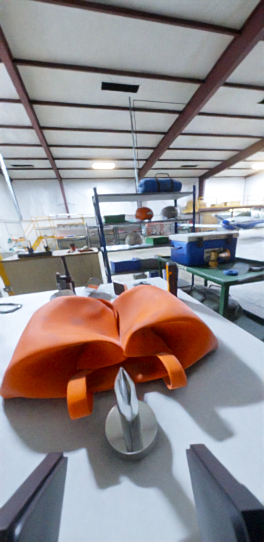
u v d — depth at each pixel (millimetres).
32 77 5587
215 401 263
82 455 210
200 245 1366
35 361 295
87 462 204
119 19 4318
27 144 9192
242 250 5777
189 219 2272
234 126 9108
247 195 18011
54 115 7298
